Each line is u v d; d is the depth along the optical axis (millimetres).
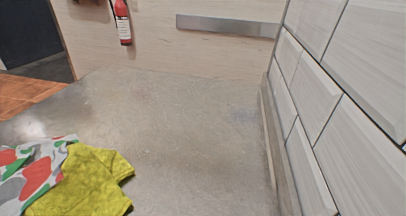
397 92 169
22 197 306
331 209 232
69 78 2624
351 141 213
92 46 2065
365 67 211
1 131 475
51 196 288
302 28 430
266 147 485
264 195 374
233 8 1618
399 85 168
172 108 603
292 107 418
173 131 514
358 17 239
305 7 433
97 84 702
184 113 585
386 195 164
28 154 404
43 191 286
